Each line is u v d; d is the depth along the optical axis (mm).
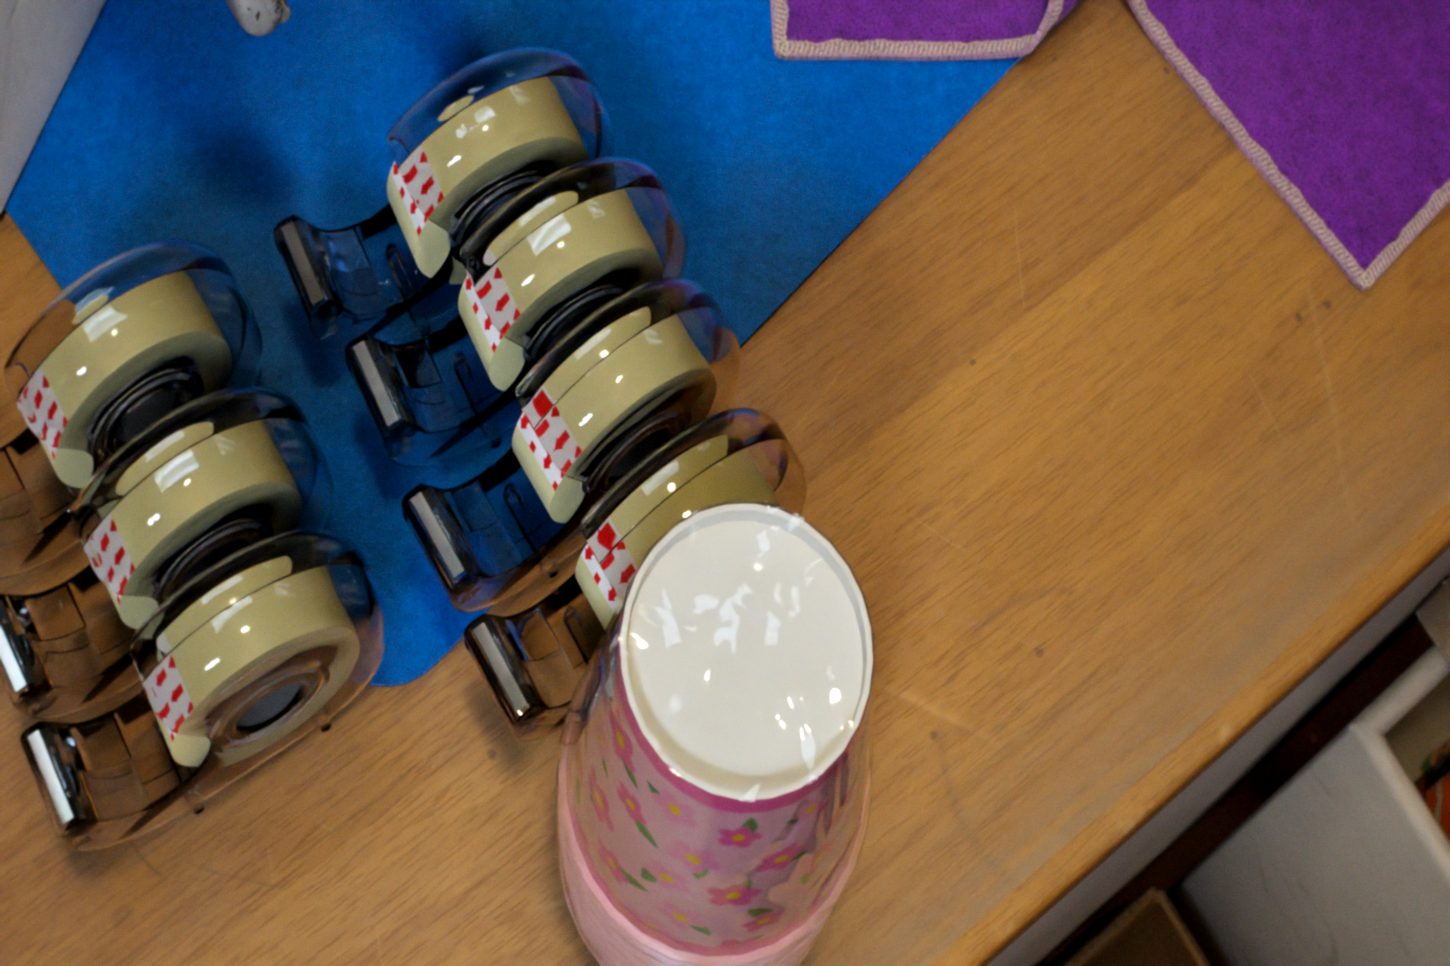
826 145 640
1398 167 657
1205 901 1340
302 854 564
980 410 621
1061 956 1367
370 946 558
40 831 559
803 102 644
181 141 622
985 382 624
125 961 551
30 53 595
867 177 638
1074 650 600
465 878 566
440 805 571
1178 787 593
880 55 649
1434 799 1124
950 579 604
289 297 610
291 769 571
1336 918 1182
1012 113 653
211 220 615
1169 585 609
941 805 583
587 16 647
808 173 637
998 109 653
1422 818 1057
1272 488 621
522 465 561
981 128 650
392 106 632
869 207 635
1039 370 626
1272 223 649
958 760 588
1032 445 619
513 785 575
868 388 620
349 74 634
